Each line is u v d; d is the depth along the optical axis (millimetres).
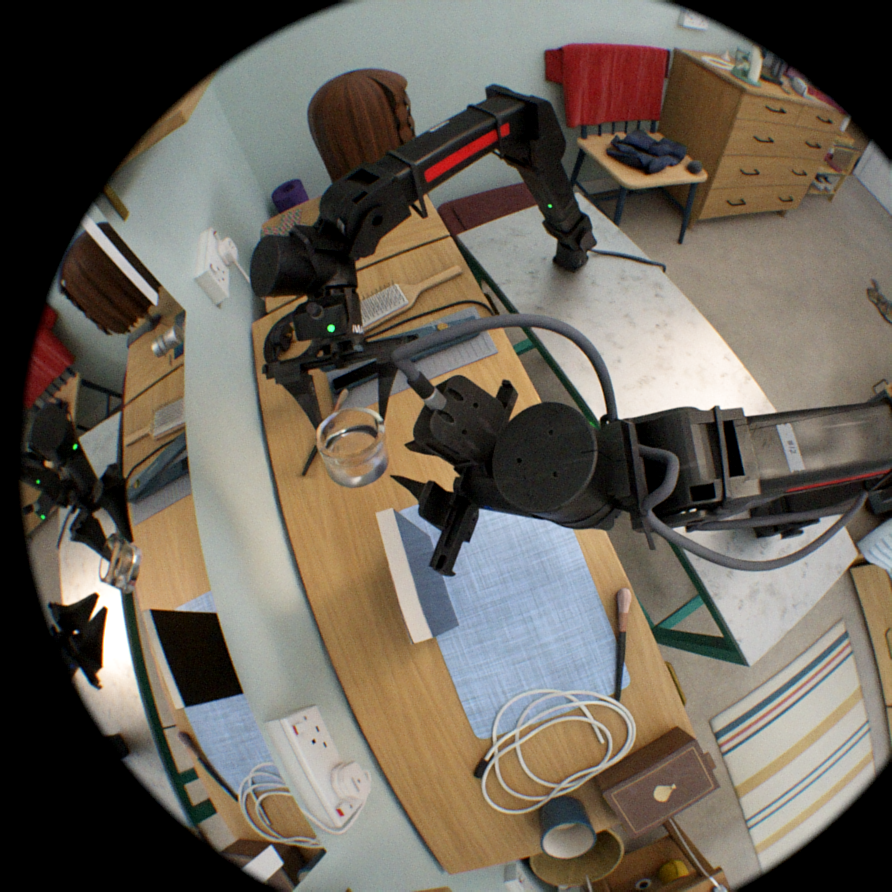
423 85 1072
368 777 449
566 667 582
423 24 818
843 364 1592
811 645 1227
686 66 1113
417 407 714
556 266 798
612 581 621
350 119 586
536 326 220
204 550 414
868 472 229
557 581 622
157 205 437
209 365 575
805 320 1666
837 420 236
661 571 1351
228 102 778
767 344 1618
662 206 1889
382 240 844
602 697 560
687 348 736
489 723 557
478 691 574
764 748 1112
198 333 556
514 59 1065
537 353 1607
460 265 810
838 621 1243
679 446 254
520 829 495
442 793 519
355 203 339
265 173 1129
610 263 800
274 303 804
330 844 313
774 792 1038
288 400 727
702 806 1061
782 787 1040
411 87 1063
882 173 1907
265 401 729
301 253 336
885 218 2058
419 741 549
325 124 584
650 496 234
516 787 522
